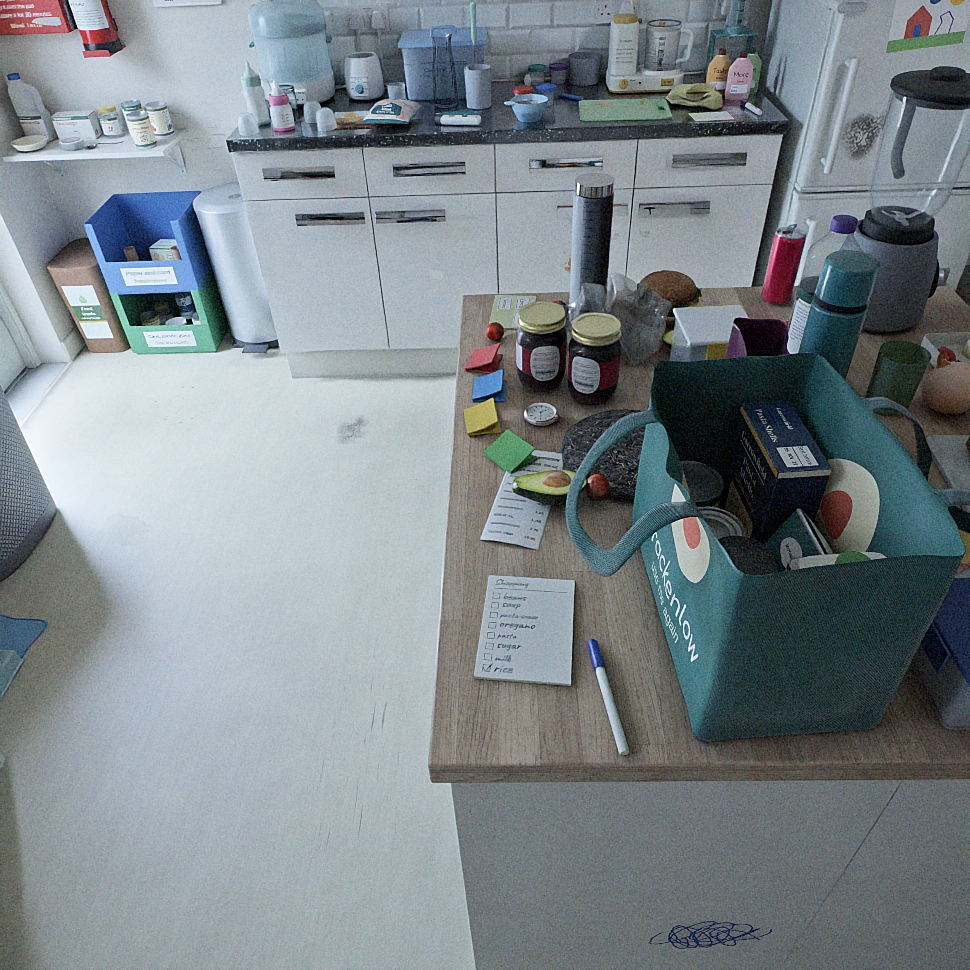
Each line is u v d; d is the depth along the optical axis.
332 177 2.380
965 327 1.341
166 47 2.689
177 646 2.009
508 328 1.393
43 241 2.974
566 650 0.845
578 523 0.783
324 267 2.610
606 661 0.838
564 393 1.232
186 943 1.469
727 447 0.935
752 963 1.126
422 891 1.525
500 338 1.358
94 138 2.809
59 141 2.719
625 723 0.780
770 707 0.713
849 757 0.743
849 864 0.898
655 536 0.894
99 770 1.749
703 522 0.707
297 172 2.375
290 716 1.838
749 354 1.008
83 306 3.019
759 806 0.806
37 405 2.896
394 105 2.338
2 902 1.538
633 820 0.831
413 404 2.811
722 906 0.985
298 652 1.980
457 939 1.457
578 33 2.640
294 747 1.775
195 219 2.939
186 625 2.061
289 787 1.700
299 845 1.602
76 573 2.223
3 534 2.164
